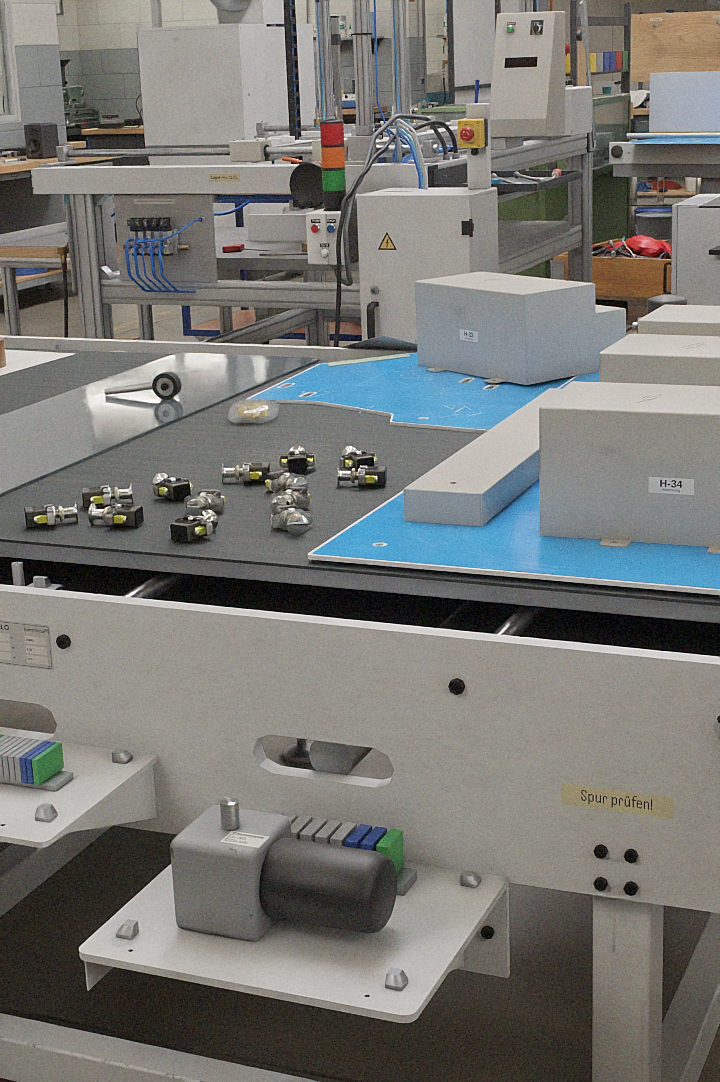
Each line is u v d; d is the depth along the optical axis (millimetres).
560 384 2796
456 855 1703
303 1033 2506
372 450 2409
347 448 2323
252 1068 1974
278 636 1711
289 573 1913
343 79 16594
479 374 2878
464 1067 2408
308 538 1985
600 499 1888
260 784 1771
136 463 2384
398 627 1668
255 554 1929
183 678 1771
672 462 1847
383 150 4992
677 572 1773
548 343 2790
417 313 2987
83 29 17526
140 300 5556
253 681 1738
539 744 1632
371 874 1534
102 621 1791
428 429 2528
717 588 1717
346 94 16293
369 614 2147
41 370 3129
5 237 6433
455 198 4719
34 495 2229
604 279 8643
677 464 1845
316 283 5302
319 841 1675
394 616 2133
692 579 1749
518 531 1944
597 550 1860
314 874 1547
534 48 5610
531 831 1662
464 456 2139
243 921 1573
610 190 9985
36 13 10502
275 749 3532
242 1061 2442
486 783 1666
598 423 1864
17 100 10412
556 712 1615
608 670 1582
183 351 3369
